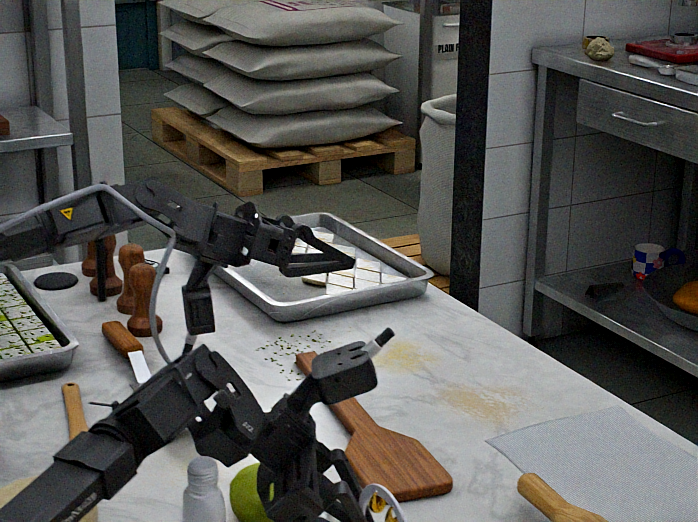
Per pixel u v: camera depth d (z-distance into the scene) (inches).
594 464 49.42
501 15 129.69
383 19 201.04
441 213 149.87
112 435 36.10
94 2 109.41
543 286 138.69
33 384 55.77
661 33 140.44
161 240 177.65
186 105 217.82
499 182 136.13
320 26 196.28
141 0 281.79
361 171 211.41
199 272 50.14
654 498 47.06
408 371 57.33
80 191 45.24
